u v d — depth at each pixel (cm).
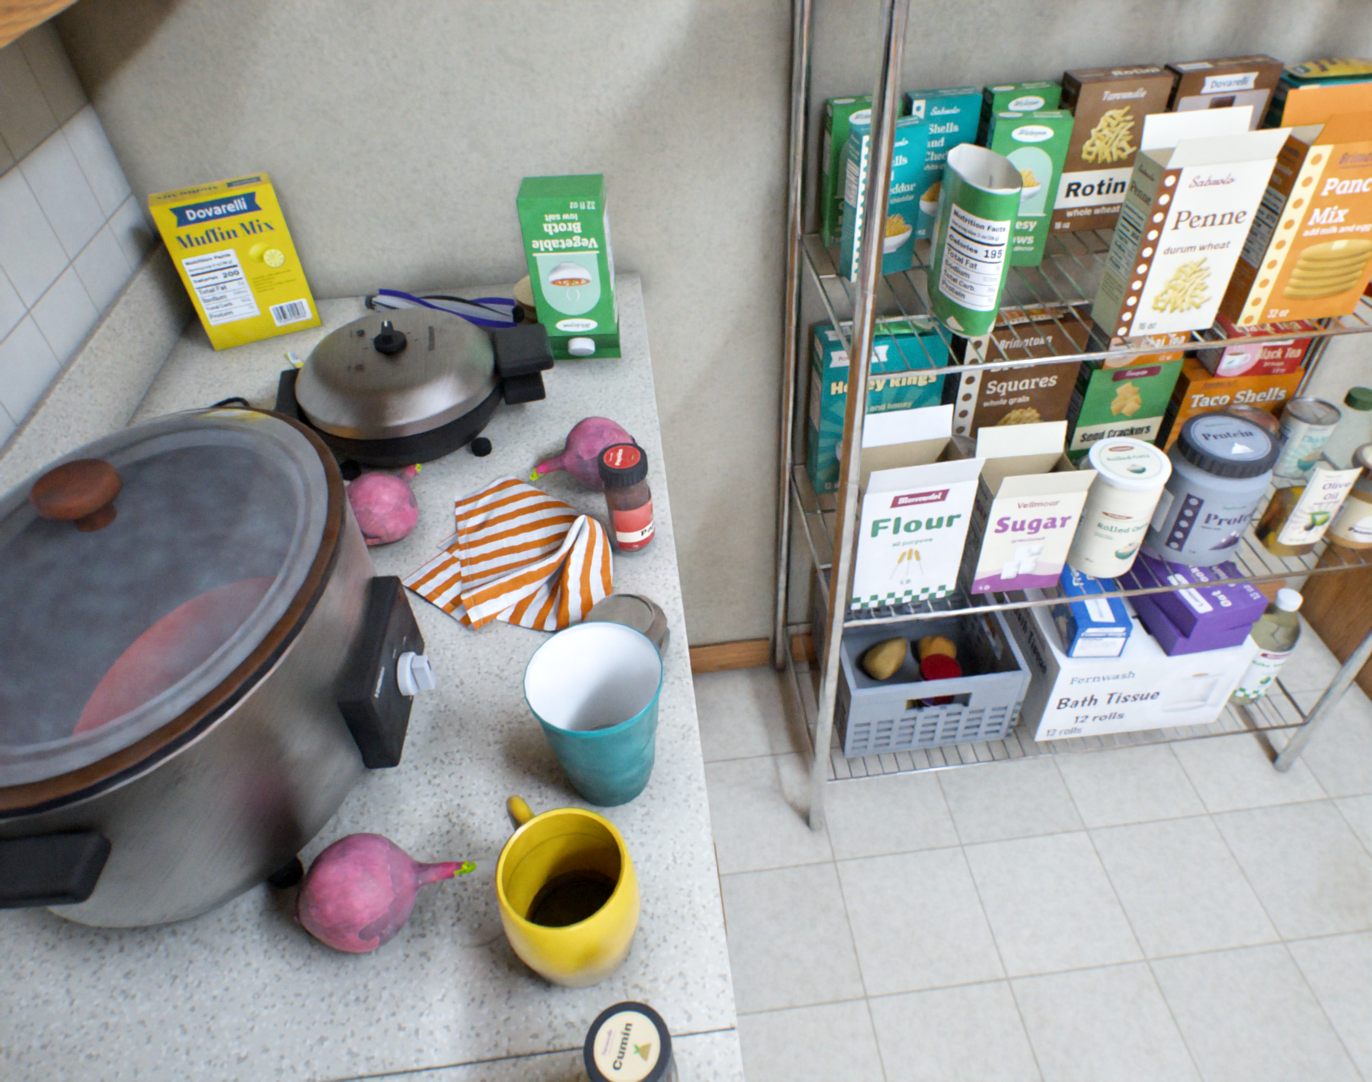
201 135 110.1
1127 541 125.6
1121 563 128.7
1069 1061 134.0
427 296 119.1
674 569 84.2
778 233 126.8
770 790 169.1
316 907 55.4
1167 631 144.7
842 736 158.6
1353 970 141.8
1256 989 140.3
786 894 154.4
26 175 93.2
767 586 175.5
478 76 109.1
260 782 55.2
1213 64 111.8
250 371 112.5
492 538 87.1
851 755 157.3
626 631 63.7
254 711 52.9
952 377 137.2
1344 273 99.9
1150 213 92.3
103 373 101.1
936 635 171.1
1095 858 156.9
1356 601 179.4
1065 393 139.4
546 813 55.9
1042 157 105.9
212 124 109.4
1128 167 116.5
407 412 89.8
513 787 67.9
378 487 83.7
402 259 123.3
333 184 115.7
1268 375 140.9
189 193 105.9
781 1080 133.7
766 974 144.8
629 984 57.2
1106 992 140.9
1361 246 97.8
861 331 93.5
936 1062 134.6
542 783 68.1
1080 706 152.6
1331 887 151.5
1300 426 139.0
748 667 190.1
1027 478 114.2
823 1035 137.9
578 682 66.4
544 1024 55.6
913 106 110.1
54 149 98.4
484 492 92.4
